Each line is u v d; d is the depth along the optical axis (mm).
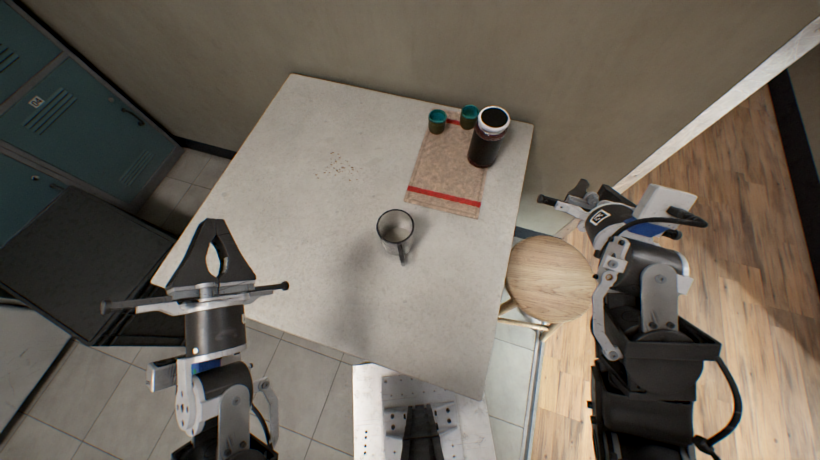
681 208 269
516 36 622
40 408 1206
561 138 828
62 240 1050
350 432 1143
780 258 1376
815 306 1285
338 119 830
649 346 256
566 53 621
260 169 766
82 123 1245
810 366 1192
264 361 1255
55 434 1167
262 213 713
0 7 966
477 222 687
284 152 787
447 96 820
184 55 1010
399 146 785
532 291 906
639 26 540
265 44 854
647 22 531
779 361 1202
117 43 1065
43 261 1019
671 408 270
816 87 1554
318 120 830
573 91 692
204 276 314
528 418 1143
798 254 1382
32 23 1041
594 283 909
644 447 299
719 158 1612
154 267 998
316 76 906
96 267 1004
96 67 1260
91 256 1021
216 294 323
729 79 572
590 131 778
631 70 612
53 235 1059
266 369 1242
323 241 678
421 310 609
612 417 292
